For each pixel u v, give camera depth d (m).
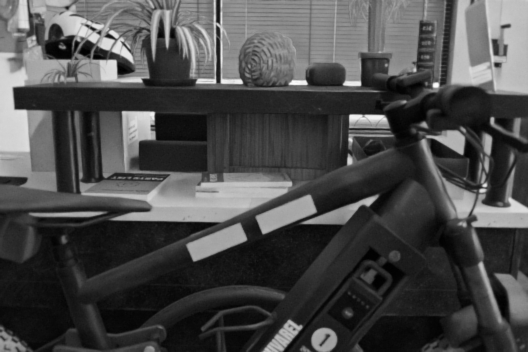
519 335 0.749
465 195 1.203
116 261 1.127
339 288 0.774
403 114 0.754
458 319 0.830
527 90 2.691
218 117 1.287
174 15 1.140
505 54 2.581
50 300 1.152
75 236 1.116
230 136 1.320
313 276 0.795
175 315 1.095
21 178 1.264
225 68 2.790
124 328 1.438
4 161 1.522
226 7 2.719
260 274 1.128
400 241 0.758
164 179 1.252
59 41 1.355
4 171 1.388
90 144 1.256
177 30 1.055
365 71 1.219
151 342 0.788
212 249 0.773
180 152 1.396
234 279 1.132
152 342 0.789
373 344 1.436
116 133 1.359
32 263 1.132
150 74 1.120
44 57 2.105
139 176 1.280
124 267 0.790
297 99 1.040
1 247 0.760
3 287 1.147
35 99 1.049
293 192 0.776
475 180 1.257
